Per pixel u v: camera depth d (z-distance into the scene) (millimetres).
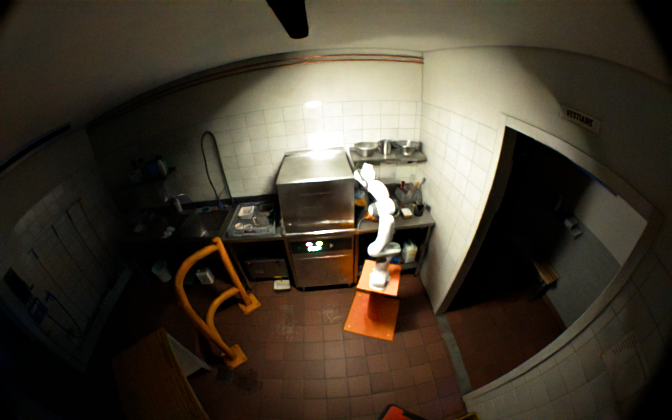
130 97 1628
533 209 2121
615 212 785
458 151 1575
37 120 377
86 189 1933
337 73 1911
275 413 1361
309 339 2036
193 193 2563
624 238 645
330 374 1697
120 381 752
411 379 1544
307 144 2313
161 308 2285
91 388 966
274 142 2281
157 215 2606
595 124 361
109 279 2215
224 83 1884
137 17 279
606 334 239
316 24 863
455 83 1398
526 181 2223
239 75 1857
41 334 667
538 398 484
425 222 2092
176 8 339
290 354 1894
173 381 889
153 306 2295
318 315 2282
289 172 1910
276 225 2219
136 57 578
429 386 1442
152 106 1891
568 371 375
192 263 1678
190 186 2505
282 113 2114
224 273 2861
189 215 2536
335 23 862
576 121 466
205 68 1680
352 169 2495
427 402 1312
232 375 1663
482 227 1401
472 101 1251
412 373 1594
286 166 2034
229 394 1483
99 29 214
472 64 1119
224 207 2580
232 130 2171
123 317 2043
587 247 1175
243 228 2211
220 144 2246
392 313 2193
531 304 1817
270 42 1185
